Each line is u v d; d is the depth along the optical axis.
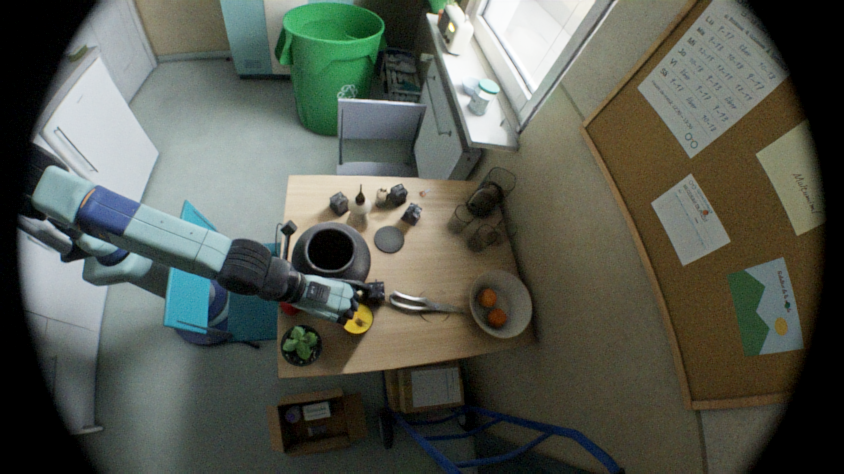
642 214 0.509
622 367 0.552
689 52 0.353
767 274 0.270
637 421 0.487
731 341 0.319
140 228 0.285
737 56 0.270
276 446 0.973
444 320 0.816
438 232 0.947
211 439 0.983
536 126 0.853
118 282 0.594
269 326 0.920
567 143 0.728
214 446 0.973
